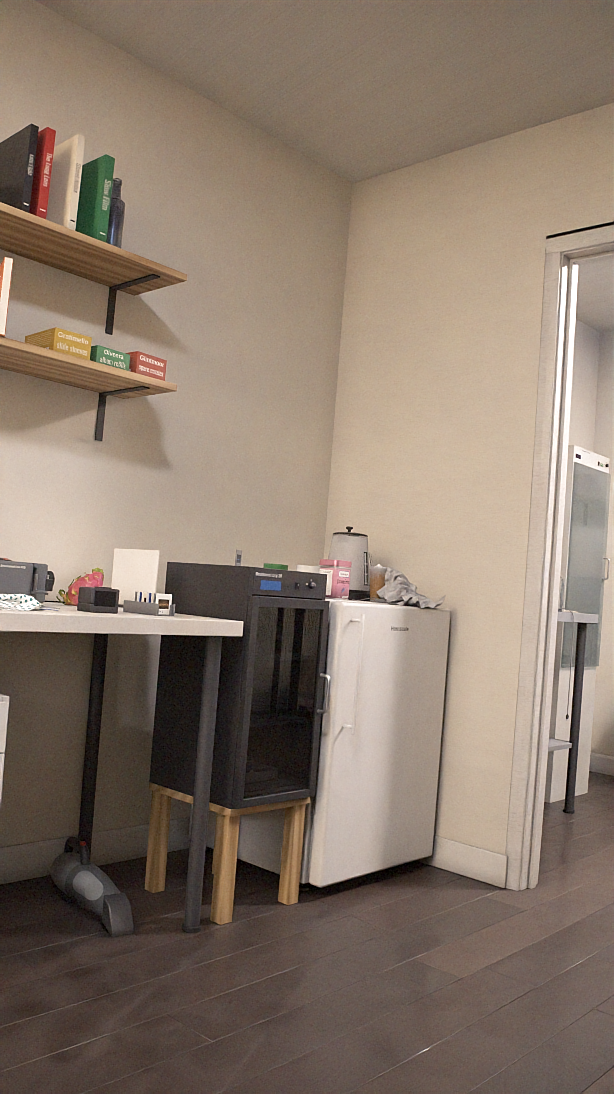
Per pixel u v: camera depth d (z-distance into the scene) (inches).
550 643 109.32
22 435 96.33
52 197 92.79
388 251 129.20
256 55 103.36
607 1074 64.62
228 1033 67.13
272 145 122.63
